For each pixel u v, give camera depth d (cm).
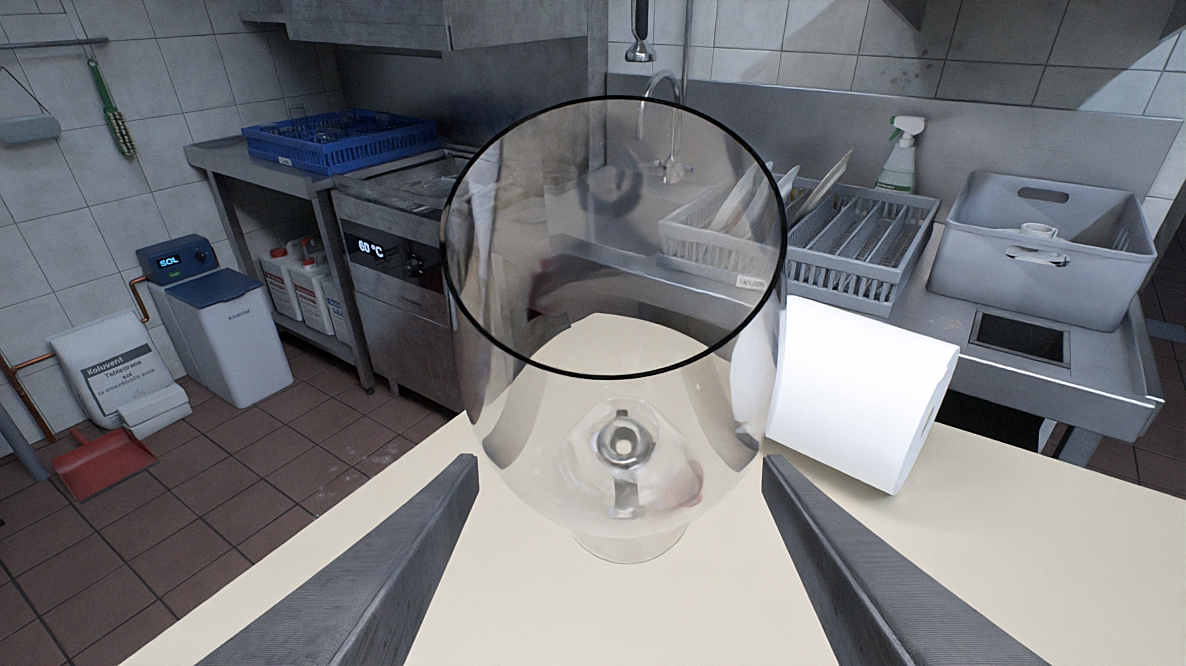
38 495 191.1
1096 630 56.3
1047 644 55.1
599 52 184.2
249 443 212.4
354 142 198.2
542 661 53.9
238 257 248.8
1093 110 129.4
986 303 114.6
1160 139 123.7
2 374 199.9
